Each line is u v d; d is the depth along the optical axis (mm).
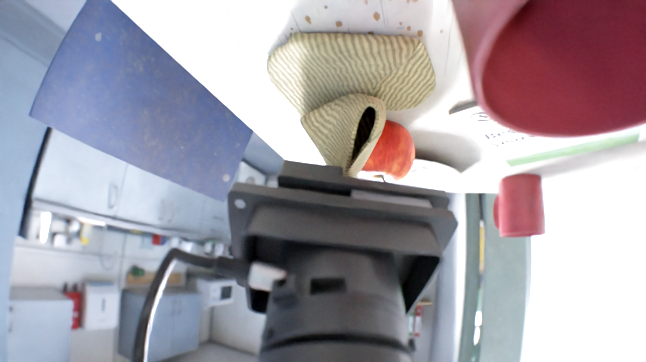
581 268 425
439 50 168
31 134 873
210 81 230
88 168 1185
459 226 1744
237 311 2928
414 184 462
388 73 186
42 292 1135
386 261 104
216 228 2342
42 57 875
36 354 904
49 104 183
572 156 286
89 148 1187
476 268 1472
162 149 363
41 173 923
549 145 257
